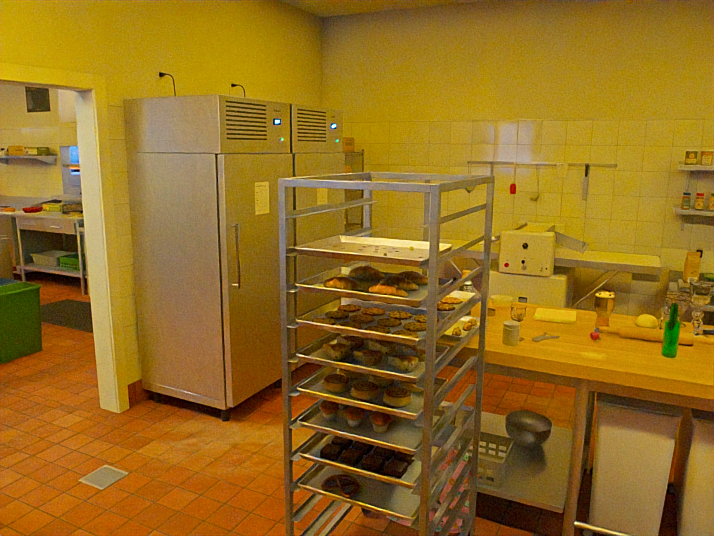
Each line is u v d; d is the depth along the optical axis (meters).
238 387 3.651
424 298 1.786
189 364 3.716
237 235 3.413
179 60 4.032
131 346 3.895
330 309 2.192
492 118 5.112
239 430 3.622
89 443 3.432
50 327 5.641
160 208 3.593
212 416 3.808
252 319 3.718
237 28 4.552
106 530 2.646
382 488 2.124
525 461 2.846
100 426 3.645
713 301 4.065
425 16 5.216
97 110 3.450
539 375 2.424
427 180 2.382
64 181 7.801
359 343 2.132
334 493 2.090
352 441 2.195
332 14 5.543
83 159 3.555
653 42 4.458
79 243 6.755
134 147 3.602
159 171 3.544
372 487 2.130
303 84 5.488
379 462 2.014
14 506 2.807
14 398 4.028
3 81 2.953
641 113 4.584
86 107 3.467
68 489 2.963
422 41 5.269
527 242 4.341
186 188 3.471
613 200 4.789
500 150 5.131
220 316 3.527
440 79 5.257
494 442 2.851
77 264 7.013
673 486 2.927
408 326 1.955
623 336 2.611
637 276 4.291
